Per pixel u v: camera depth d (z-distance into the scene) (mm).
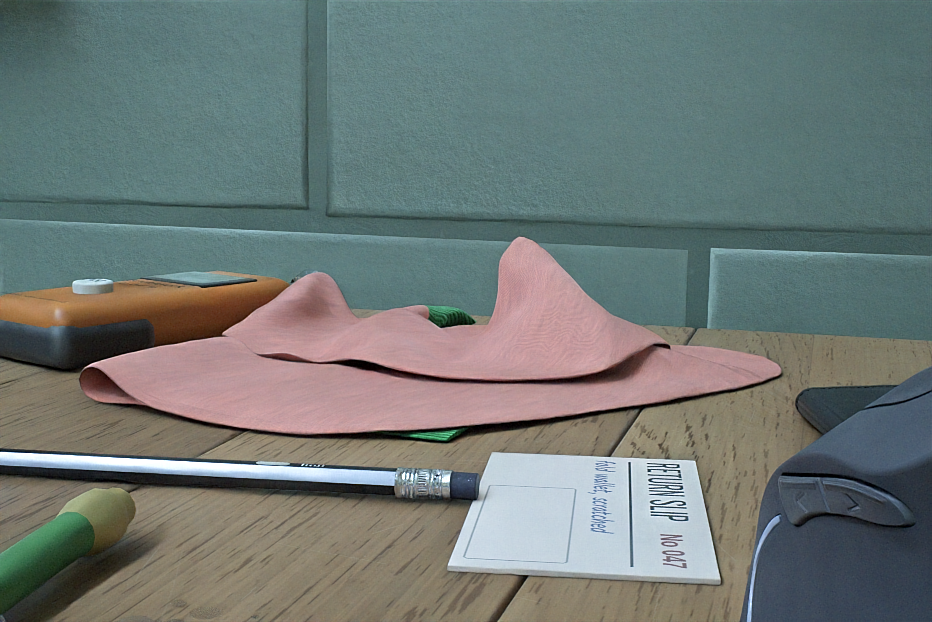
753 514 350
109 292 563
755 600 219
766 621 210
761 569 218
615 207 731
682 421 457
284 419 435
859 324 704
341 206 773
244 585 291
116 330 541
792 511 199
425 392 476
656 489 366
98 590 286
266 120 779
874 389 454
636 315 736
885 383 529
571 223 740
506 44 734
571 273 742
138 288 577
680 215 722
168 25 787
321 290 624
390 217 768
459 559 306
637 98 719
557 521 336
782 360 577
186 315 571
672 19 708
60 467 370
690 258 725
